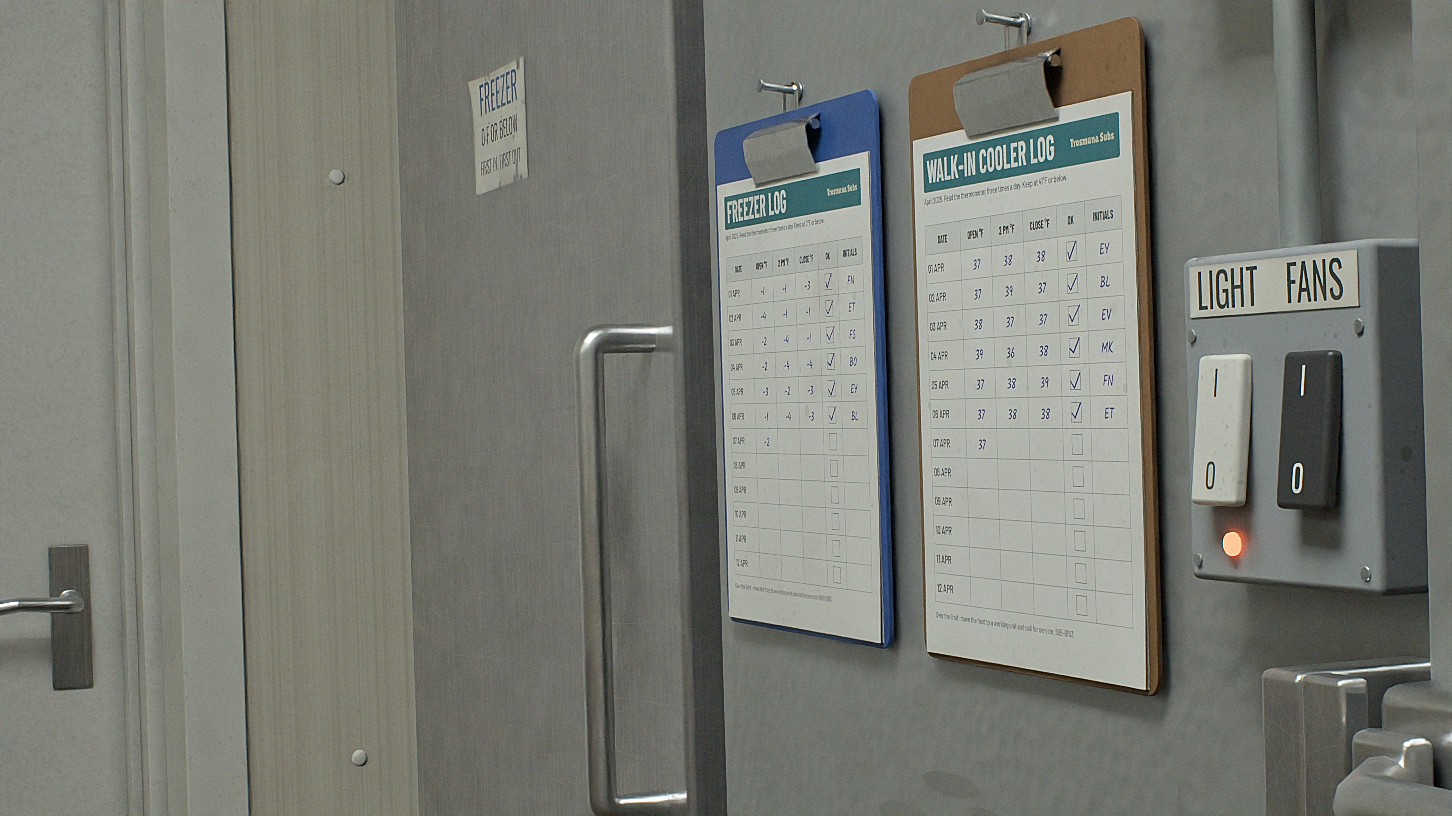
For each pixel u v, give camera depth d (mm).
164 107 2438
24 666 2539
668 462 1743
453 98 2188
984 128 1251
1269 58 1047
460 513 2204
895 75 1364
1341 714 892
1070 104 1181
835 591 1433
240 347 2472
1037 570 1220
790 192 1474
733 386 1561
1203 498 1029
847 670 1442
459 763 2230
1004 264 1242
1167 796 1135
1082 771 1203
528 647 2040
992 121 1241
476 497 2159
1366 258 945
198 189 2442
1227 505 1016
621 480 1830
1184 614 1118
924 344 1323
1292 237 1001
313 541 2500
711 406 1735
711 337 1736
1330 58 1008
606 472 1747
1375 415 944
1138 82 1126
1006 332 1242
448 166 2208
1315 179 1001
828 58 1441
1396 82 970
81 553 2559
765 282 1511
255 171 2479
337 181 2511
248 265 2476
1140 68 1125
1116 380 1149
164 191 2450
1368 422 946
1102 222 1156
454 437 2215
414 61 2298
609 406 1849
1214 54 1084
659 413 1756
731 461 1567
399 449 2538
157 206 2487
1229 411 1017
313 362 2502
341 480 2513
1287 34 1000
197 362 2440
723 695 1737
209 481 2444
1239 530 1026
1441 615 889
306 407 2498
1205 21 1089
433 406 2272
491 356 2109
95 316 2572
